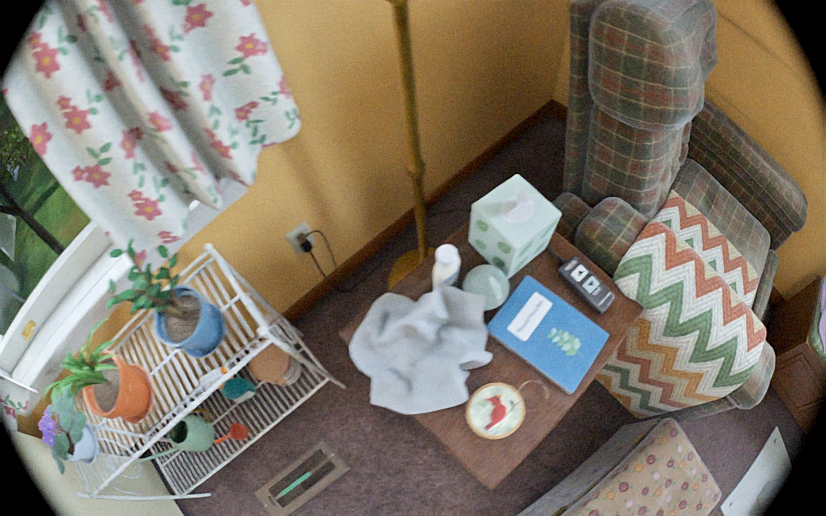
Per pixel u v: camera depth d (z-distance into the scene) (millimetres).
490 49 1107
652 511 617
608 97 629
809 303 798
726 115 918
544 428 592
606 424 1088
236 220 864
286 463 1110
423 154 1261
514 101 1455
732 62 823
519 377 640
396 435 1145
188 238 764
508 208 656
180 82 450
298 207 1001
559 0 1155
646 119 600
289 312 1292
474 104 1268
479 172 1610
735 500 800
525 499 1003
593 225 762
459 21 924
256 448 1136
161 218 571
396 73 916
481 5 929
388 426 1160
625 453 779
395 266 1401
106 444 922
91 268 648
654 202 819
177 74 434
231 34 479
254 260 1005
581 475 879
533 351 649
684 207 887
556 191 1539
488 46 1089
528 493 1012
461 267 750
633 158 727
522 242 623
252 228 923
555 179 1569
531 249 684
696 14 526
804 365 736
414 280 744
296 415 1191
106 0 290
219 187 678
